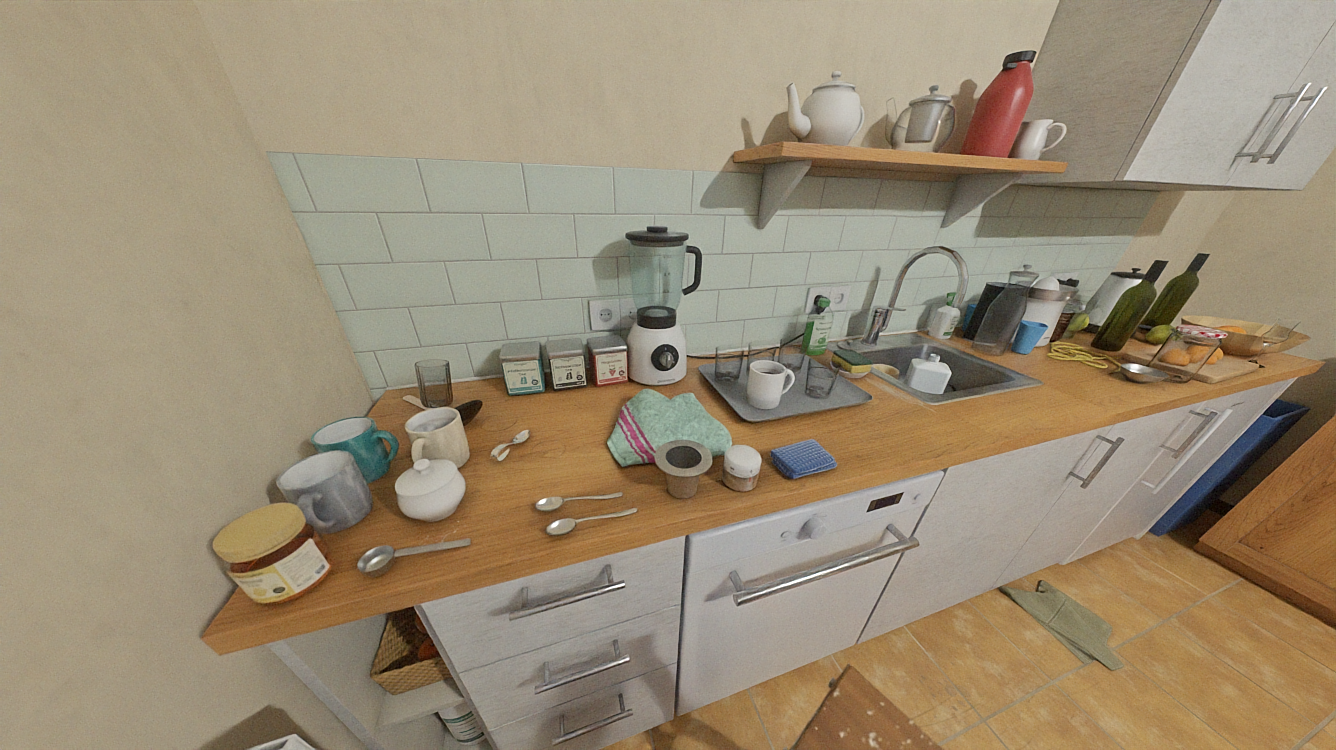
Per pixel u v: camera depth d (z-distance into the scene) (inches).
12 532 12.25
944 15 35.68
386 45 25.39
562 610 23.77
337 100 25.89
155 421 16.96
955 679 45.12
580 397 34.84
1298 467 51.61
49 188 14.38
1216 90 34.17
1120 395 37.56
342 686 22.83
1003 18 37.57
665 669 32.16
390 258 30.97
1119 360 46.00
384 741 26.28
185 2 21.55
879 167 37.28
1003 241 52.11
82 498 14.10
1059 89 39.36
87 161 15.73
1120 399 36.79
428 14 25.31
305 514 18.29
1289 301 60.75
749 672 38.32
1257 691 44.68
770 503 23.96
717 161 35.55
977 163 34.83
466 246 32.26
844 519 29.15
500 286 34.62
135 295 16.85
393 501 22.81
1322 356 58.73
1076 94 38.20
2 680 11.63
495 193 31.10
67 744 12.83
